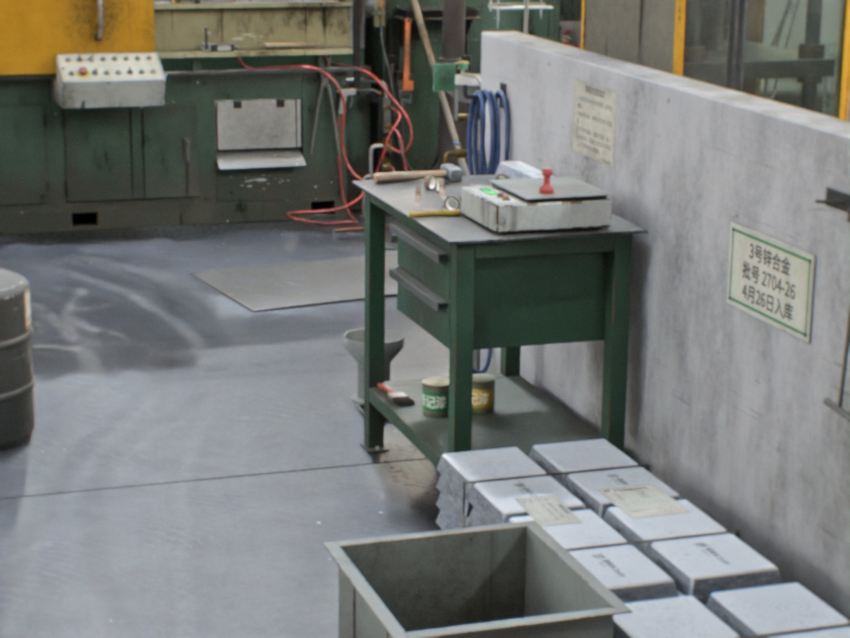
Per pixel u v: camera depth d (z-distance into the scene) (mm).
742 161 4448
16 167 8683
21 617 4460
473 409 5405
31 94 8637
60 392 6269
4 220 8736
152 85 8460
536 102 5687
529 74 5728
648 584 3904
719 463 4670
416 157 9422
